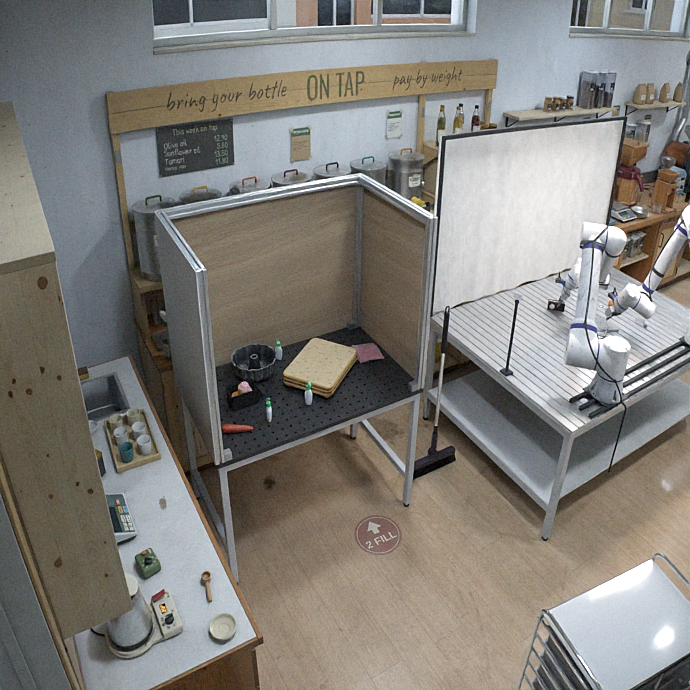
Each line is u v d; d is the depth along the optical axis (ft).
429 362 13.743
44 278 3.807
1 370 3.869
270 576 10.724
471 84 14.703
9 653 4.367
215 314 10.929
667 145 20.567
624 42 17.527
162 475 8.331
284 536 11.495
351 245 11.878
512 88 15.791
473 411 13.427
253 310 11.312
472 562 11.026
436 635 9.781
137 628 6.009
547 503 11.145
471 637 9.740
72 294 11.678
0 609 4.179
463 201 12.611
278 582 10.622
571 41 16.297
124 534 7.236
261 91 11.939
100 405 10.330
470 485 12.676
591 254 10.880
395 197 10.250
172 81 11.142
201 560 7.167
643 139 19.242
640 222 17.584
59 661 4.716
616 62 17.670
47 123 10.220
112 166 11.159
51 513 4.485
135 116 10.809
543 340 12.601
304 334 12.142
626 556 11.053
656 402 13.735
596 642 6.741
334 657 9.443
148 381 12.802
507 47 15.153
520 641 9.655
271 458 13.276
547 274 15.111
